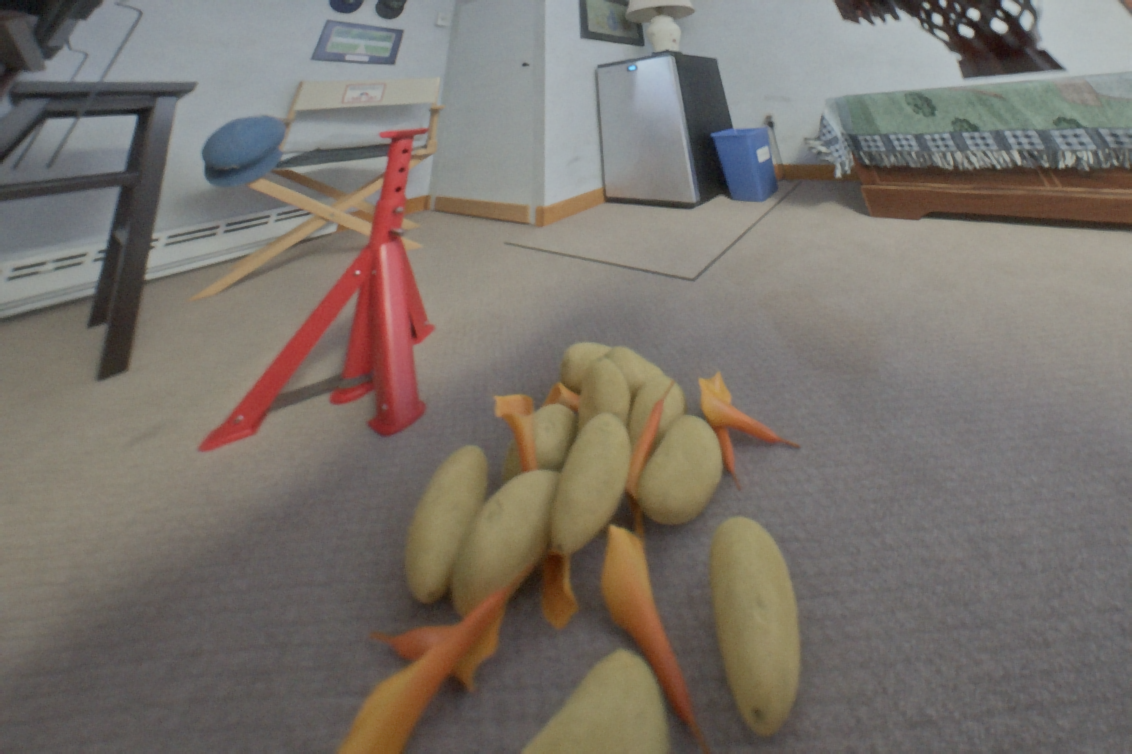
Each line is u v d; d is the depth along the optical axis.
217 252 1.276
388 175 0.715
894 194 1.116
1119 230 0.891
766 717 0.220
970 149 1.032
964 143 1.044
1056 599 0.280
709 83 1.845
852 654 0.262
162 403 0.589
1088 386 0.464
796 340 0.601
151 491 0.438
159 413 0.567
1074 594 0.282
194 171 1.307
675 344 0.618
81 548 0.381
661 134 1.523
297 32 1.689
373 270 0.630
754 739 0.231
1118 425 0.411
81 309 0.984
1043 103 0.983
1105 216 0.881
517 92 1.704
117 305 0.705
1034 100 0.994
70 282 1.027
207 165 1.075
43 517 0.418
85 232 1.104
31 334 0.866
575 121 1.665
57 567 0.365
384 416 0.505
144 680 0.281
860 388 0.493
